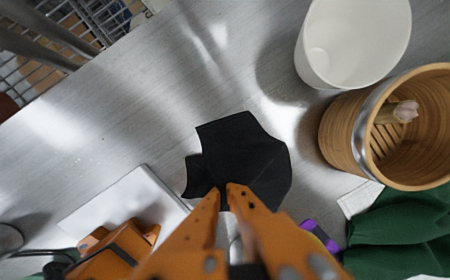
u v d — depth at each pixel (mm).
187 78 157
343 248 211
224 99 163
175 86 157
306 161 183
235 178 108
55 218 176
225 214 189
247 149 128
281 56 159
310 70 114
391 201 197
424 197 176
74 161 165
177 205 170
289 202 192
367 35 130
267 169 126
